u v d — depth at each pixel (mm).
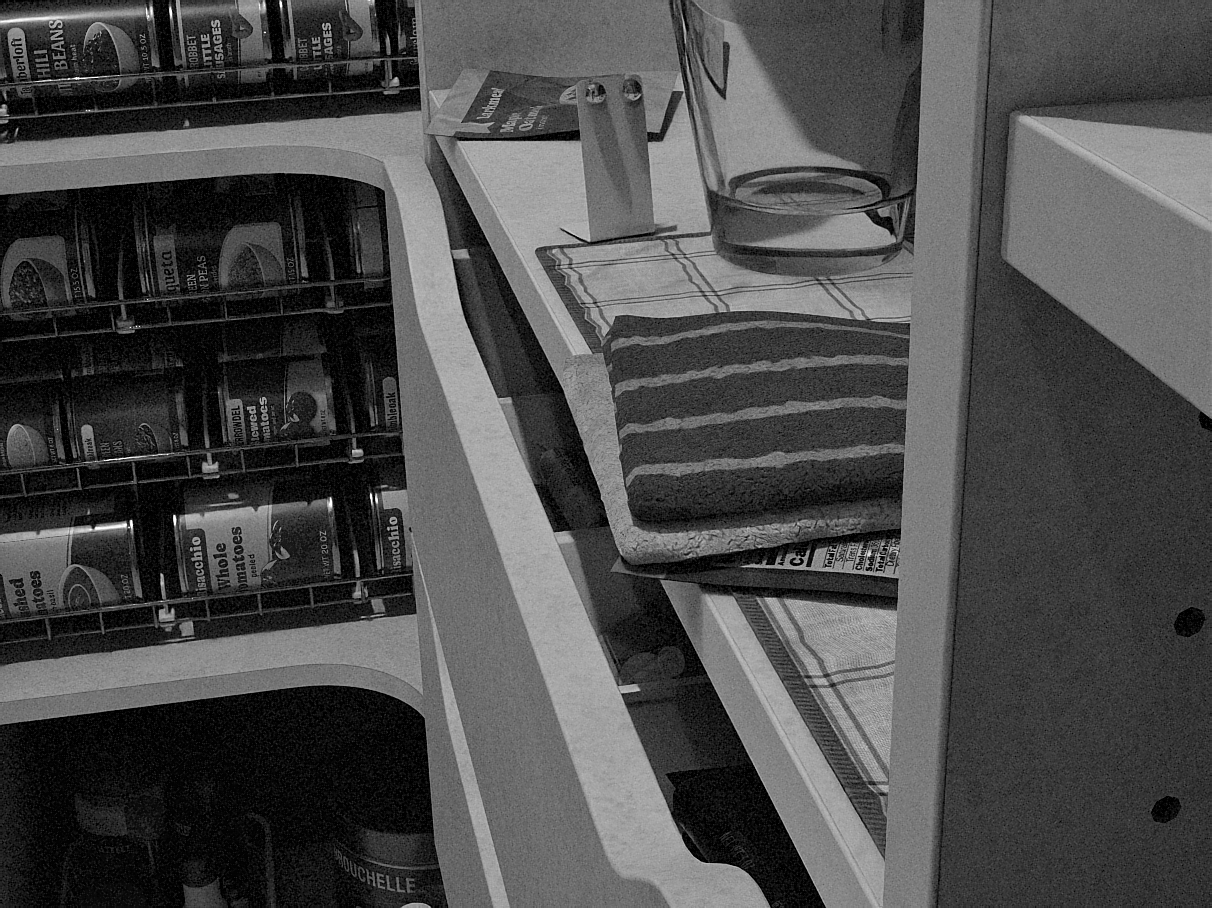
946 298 237
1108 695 262
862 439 416
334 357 1618
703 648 408
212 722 1737
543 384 887
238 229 1245
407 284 796
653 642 709
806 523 406
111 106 1205
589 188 621
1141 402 243
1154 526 252
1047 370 238
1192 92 227
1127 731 265
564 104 781
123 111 1269
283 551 1338
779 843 542
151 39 1181
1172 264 186
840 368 455
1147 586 255
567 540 731
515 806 603
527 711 544
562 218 658
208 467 1318
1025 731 261
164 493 1472
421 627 937
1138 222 192
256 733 1752
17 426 1266
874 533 411
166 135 1205
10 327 1382
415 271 777
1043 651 256
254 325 1368
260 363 1313
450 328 750
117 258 1358
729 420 435
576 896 484
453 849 888
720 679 395
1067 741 263
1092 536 250
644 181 630
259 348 1356
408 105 1264
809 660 374
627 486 412
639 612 737
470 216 873
